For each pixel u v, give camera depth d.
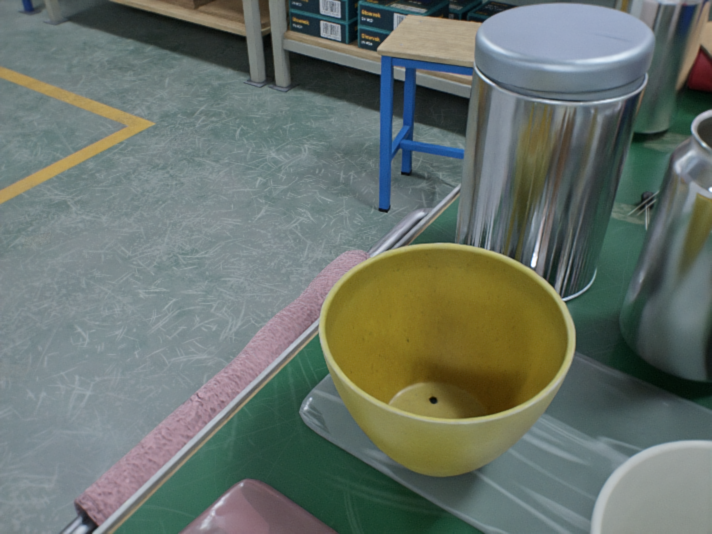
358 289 0.306
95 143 2.157
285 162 2.054
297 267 1.662
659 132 0.548
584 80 0.306
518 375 0.307
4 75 2.576
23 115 2.316
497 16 0.353
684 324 0.317
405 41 1.593
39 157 2.093
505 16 0.352
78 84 2.507
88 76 2.562
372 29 2.158
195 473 0.306
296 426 0.325
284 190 1.932
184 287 1.609
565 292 0.387
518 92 0.322
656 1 0.472
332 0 2.187
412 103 1.844
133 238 1.762
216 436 0.321
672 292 0.314
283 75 2.422
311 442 0.318
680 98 0.522
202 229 1.790
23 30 2.948
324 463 0.309
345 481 0.302
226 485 0.301
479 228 0.378
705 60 0.573
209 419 0.387
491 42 0.326
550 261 0.369
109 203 1.890
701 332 0.314
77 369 1.409
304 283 1.615
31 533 1.127
